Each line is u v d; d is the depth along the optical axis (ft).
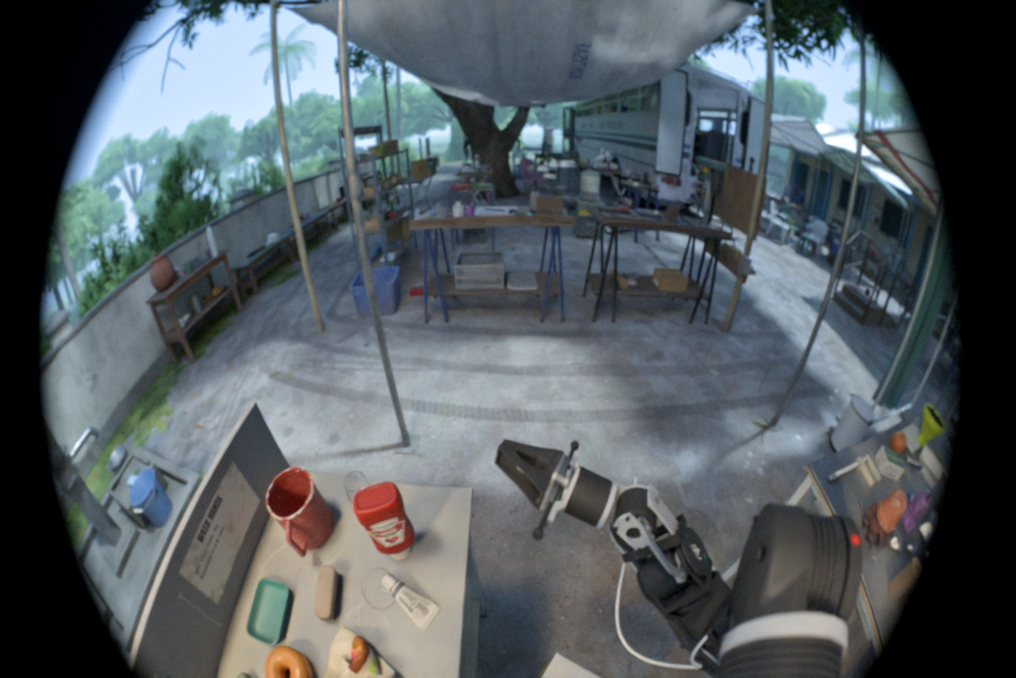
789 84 39.589
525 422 6.240
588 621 3.372
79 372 3.417
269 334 9.069
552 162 48.571
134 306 5.968
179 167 10.927
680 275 8.760
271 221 14.213
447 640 1.366
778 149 49.157
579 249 13.944
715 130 16.003
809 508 3.827
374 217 10.728
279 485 1.712
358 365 7.721
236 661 0.972
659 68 7.984
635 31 6.088
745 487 4.564
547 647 3.152
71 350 3.076
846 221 3.141
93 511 1.969
